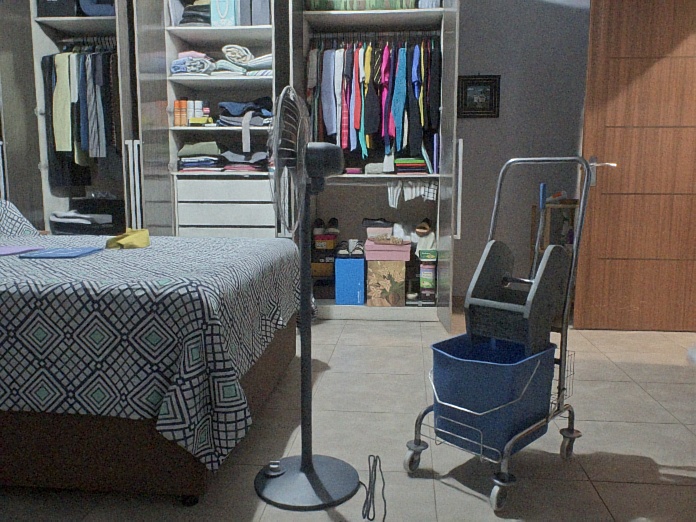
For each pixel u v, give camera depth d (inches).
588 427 89.57
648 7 137.04
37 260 82.54
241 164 158.27
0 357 64.24
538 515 65.99
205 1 157.66
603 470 76.29
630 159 141.81
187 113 159.24
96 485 66.27
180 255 88.39
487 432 69.62
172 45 157.62
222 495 70.00
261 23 151.45
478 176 171.65
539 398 73.47
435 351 73.88
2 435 66.53
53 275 69.66
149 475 65.51
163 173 151.75
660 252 144.00
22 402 64.41
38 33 158.04
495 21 165.64
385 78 149.77
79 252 87.64
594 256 145.57
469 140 170.55
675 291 144.89
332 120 152.86
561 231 171.53
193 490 65.25
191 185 158.12
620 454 80.76
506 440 69.19
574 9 163.34
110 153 163.68
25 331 63.55
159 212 149.34
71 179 169.11
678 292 144.85
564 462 78.43
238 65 156.02
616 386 107.48
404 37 167.63
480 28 166.25
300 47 144.44
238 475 74.75
